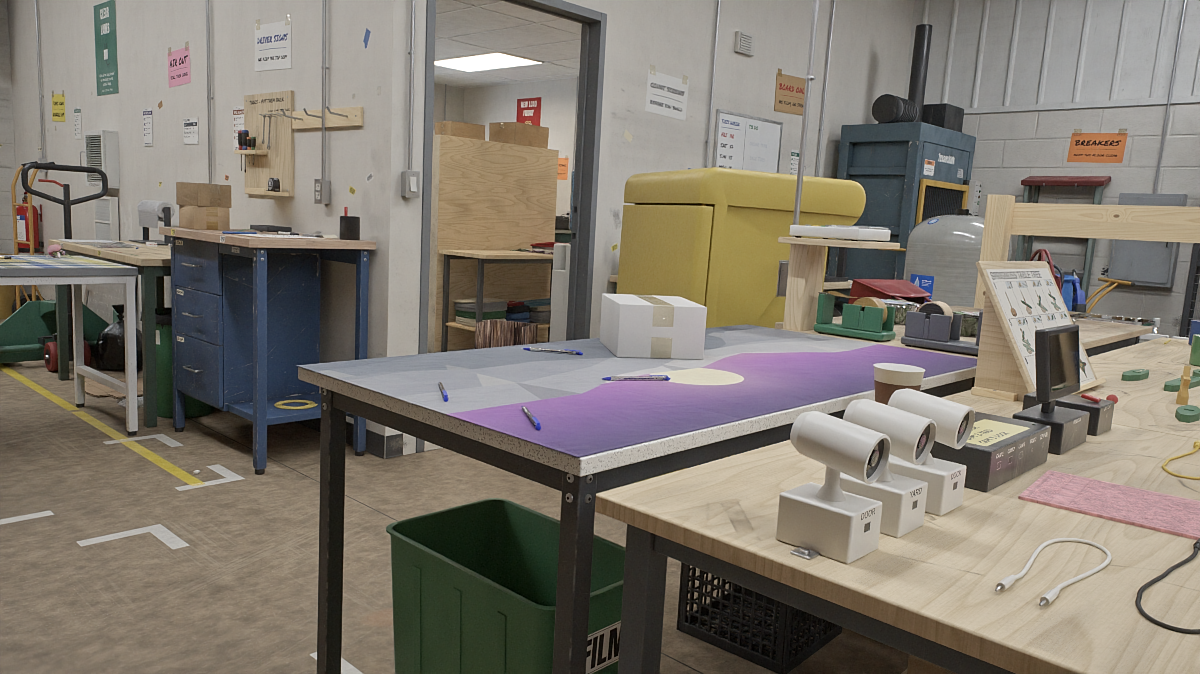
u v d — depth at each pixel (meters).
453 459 3.835
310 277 3.904
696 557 1.034
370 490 3.361
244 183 4.556
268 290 3.770
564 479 1.170
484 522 1.820
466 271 6.659
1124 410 1.851
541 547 1.748
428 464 3.740
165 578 2.509
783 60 5.605
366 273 3.700
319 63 3.952
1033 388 1.838
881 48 6.522
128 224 5.762
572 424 1.274
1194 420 1.773
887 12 6.509
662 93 4.789
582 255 4.561
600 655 1.447
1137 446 1.526
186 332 3.873
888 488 1.000
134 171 5.622
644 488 1.124
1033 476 1.292
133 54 5.490
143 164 5.508
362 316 3.715
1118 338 3.022
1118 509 1.142
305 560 2.680
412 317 3.794
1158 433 1.643
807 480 1.202
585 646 1.206
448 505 3.239
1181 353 2.907
